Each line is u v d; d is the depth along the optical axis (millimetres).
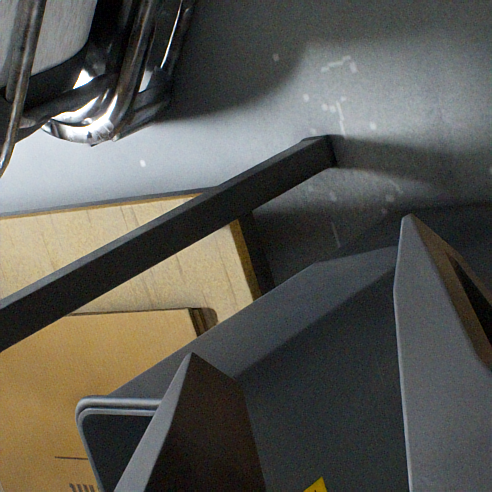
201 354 1406
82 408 1364
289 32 1742
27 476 2086
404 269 164
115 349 1828
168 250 1547
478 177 1641
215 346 1418
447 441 132
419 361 147
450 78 1614
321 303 1450
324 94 1744
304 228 1854
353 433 1390
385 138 1708
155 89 1850
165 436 180
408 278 162
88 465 1970
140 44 1751
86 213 1784
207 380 192
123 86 1795
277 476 1305
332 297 1459
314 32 1717
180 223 1563
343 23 1683
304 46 1735
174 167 1972
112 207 1747
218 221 1608
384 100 1687
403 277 163
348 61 1700
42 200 2197
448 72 1612
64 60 1706
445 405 137
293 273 1899
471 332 146
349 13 1671
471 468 127
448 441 132
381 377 1429
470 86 1600
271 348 1356
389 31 1644
